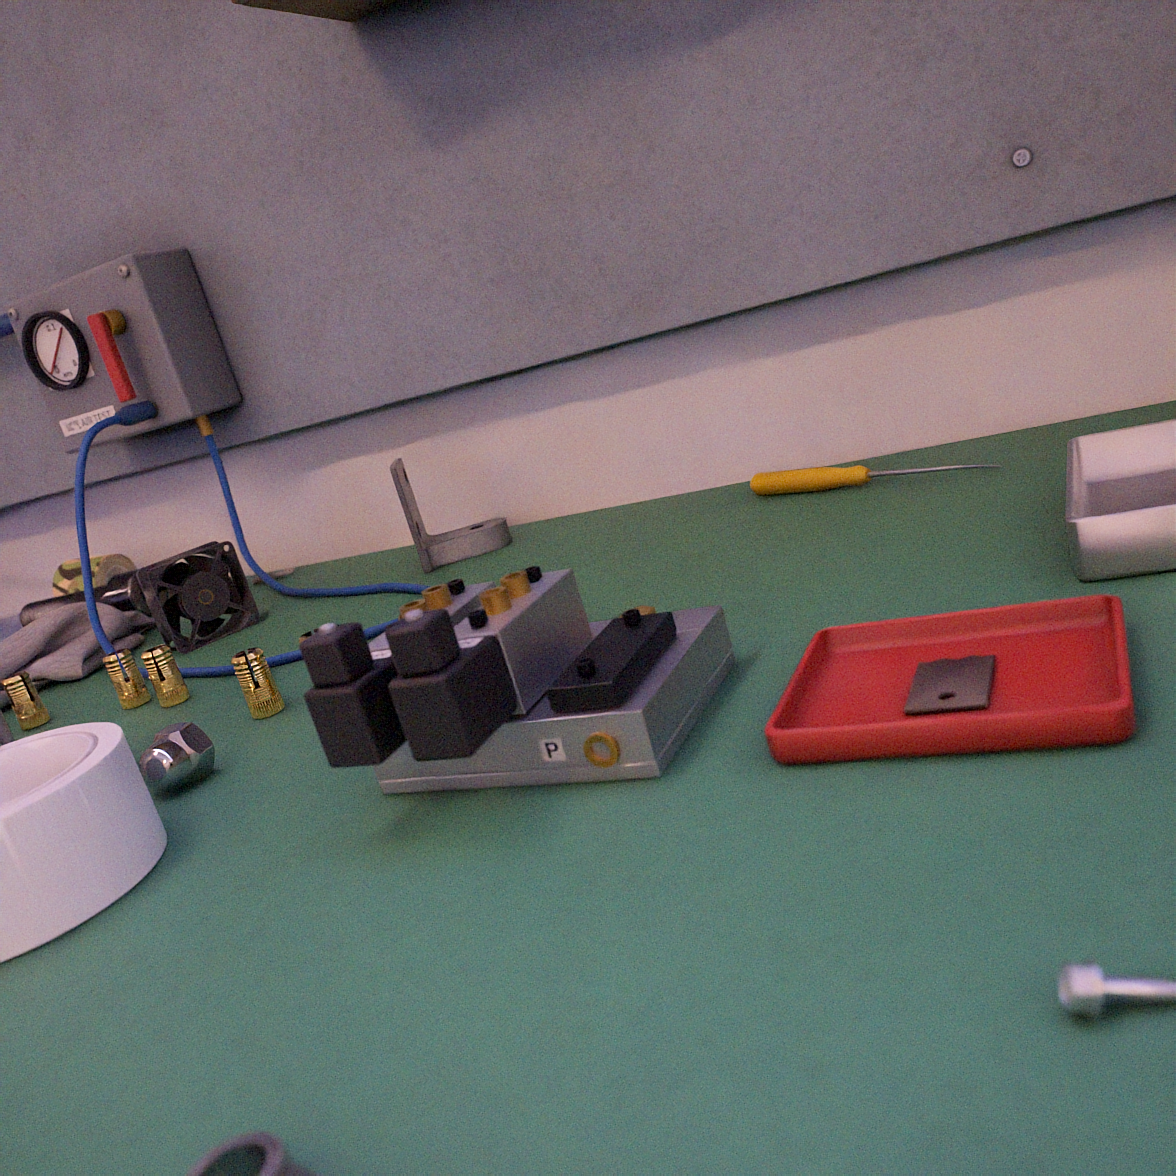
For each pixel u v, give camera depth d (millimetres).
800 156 624
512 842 334
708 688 394
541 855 321
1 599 1116
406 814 376
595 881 299
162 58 763
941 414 688
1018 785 284
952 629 378
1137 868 240
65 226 851
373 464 873
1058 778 282
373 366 787
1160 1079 186
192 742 464
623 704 350
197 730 470
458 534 751
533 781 368
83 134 813
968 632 375
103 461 927
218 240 800
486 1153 214
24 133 834
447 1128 224
